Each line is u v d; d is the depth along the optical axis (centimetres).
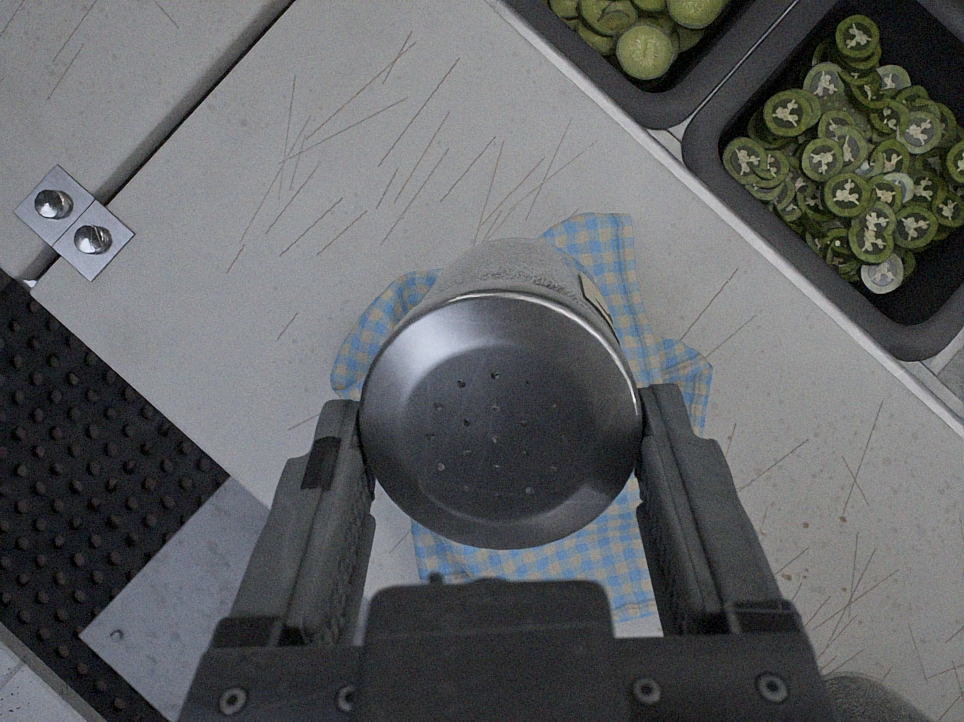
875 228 37.5
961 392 47.9
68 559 120.8
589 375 15.6
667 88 39.9
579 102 31.6
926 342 34.7
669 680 9.9
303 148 31.4
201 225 31.3
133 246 31.3
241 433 31.3
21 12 31.2
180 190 31.3
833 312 33.3
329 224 31.4
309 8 31.4
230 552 119.9
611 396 15.8
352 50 31.4
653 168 31.6
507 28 31.5
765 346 31.7
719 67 34.5
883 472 31.7
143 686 119.7
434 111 31.5
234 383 31.3
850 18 36.6
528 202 31.5
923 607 31.8
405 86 31.5
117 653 119.6
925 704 31.8
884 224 37.4
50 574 120.8
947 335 34.7
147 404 121.1
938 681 31.8
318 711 9.9
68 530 120.8
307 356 31.4
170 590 119.8
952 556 31.8
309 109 31.4
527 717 7.4
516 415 15.9
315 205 31.4
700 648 10.3
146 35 31.3
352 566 16.0
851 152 37.5
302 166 31.4
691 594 12.3
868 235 37.4
